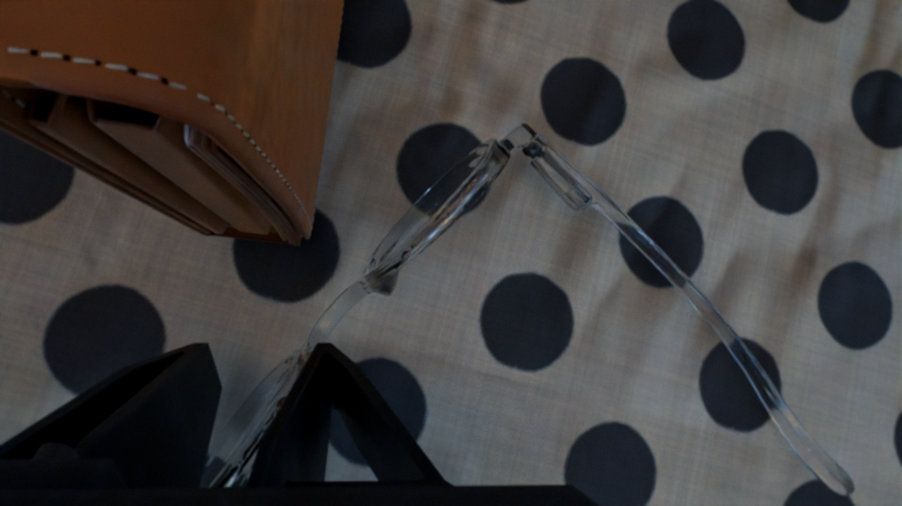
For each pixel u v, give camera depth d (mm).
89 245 141
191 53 51
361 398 101
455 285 157
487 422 154
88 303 139
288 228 116
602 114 171
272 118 71
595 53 173
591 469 157
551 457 156
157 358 106
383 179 156
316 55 98
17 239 138
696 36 180
